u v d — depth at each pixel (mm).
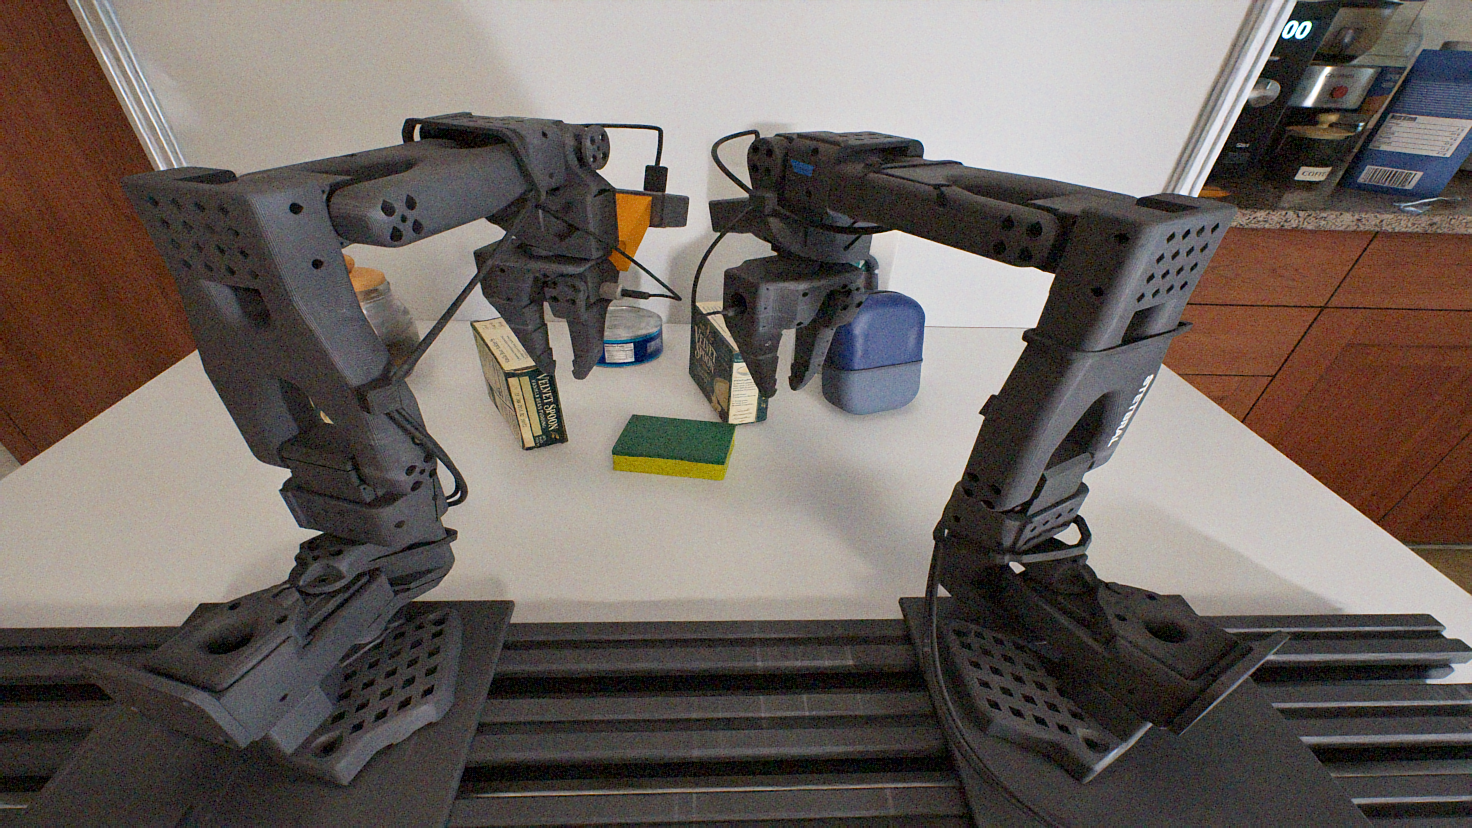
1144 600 276
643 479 495
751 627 344
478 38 559
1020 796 249
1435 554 1500
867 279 578
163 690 214
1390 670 354
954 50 578
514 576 406
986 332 754
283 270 202
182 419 545
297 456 264
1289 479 522
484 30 555
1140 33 575
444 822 253
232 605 259
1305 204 925
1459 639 353
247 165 619
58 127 824
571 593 396
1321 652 342
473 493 474
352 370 226
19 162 850
